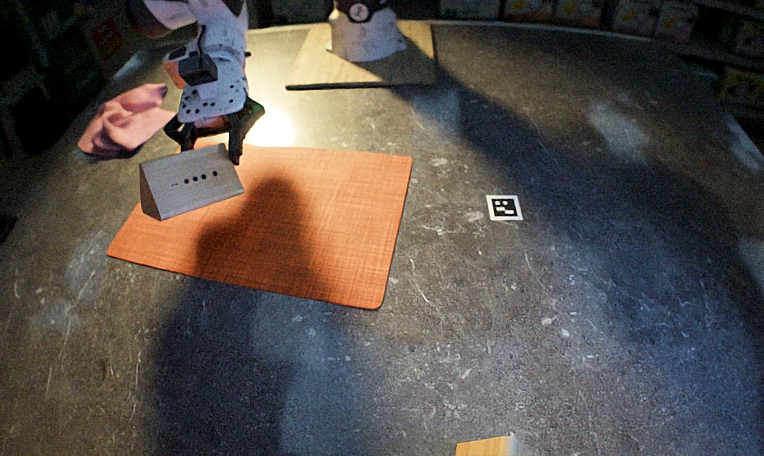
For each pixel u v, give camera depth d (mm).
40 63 2252
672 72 825
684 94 758
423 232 536
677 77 809
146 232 560
